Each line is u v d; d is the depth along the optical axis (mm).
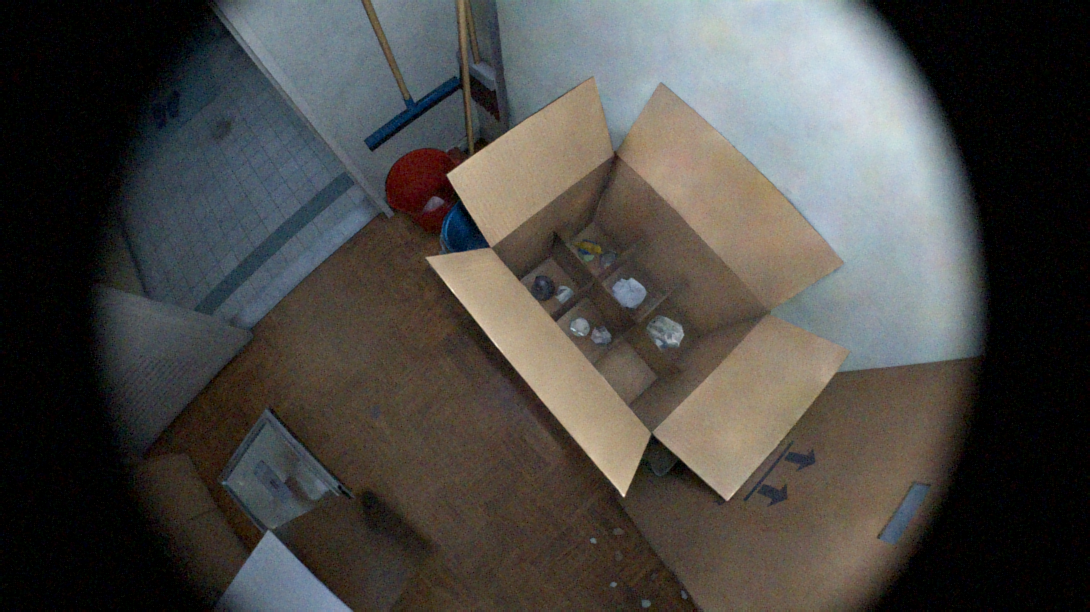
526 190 578
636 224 753
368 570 881
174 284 1452
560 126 548
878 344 625
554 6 698
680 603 1176
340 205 1528
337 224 1503
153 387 1089
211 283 1452
